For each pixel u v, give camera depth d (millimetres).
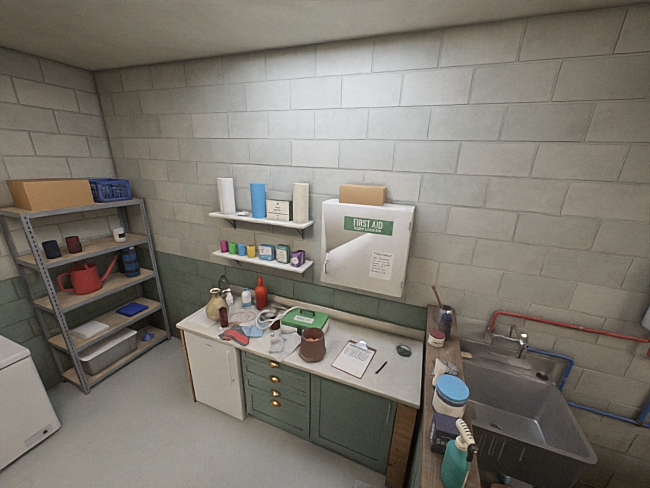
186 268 2823
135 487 1803
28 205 1998
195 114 2201
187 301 2988
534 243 1592
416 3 1234
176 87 2185
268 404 2083
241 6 1314
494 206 1610
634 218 1393
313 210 2066
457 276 1816
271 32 1573
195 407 2392
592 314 1596
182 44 1793
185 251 2748
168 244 2813
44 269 2063
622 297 1514
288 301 2413
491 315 1811
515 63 1384
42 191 2026
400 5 1254
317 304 2333
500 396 1831
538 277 1639
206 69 2037
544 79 1359
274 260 2190
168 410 2354
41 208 2036
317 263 2204
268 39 1667
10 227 2125
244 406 2234
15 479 1821
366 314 2175
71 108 2369
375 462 1828
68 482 1816
